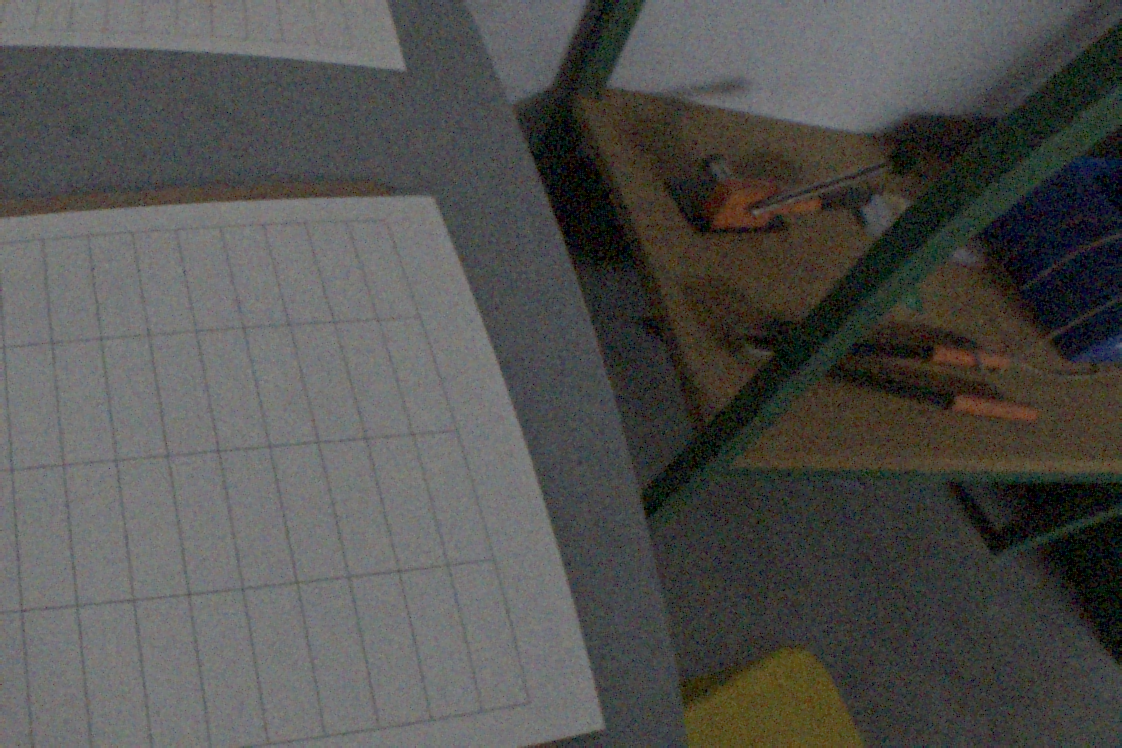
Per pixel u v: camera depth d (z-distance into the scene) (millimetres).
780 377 686
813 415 818
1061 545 1048
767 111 1035
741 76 991
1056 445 801
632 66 1010
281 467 291
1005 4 853
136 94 374
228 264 327
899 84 961
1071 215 843
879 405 824
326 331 314
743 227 926
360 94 376
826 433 808
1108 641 989
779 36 925
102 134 363
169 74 380
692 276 897
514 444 294
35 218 337
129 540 280
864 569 1054
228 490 287
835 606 1031
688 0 904
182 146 359
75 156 357
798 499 1105
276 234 333
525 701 256
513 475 289
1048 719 946
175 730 255
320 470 290
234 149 359
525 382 309
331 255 329
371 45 391
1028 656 986
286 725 255
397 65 385
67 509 285
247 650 265
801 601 1037
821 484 1115
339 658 263
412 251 330
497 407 300
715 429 795
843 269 914
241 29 395
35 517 284
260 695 259
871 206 952
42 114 368
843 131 1037
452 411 299
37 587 274
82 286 323
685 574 1060
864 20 886
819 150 1013
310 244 331
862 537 1076
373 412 299
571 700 255
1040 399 830
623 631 268
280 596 272
